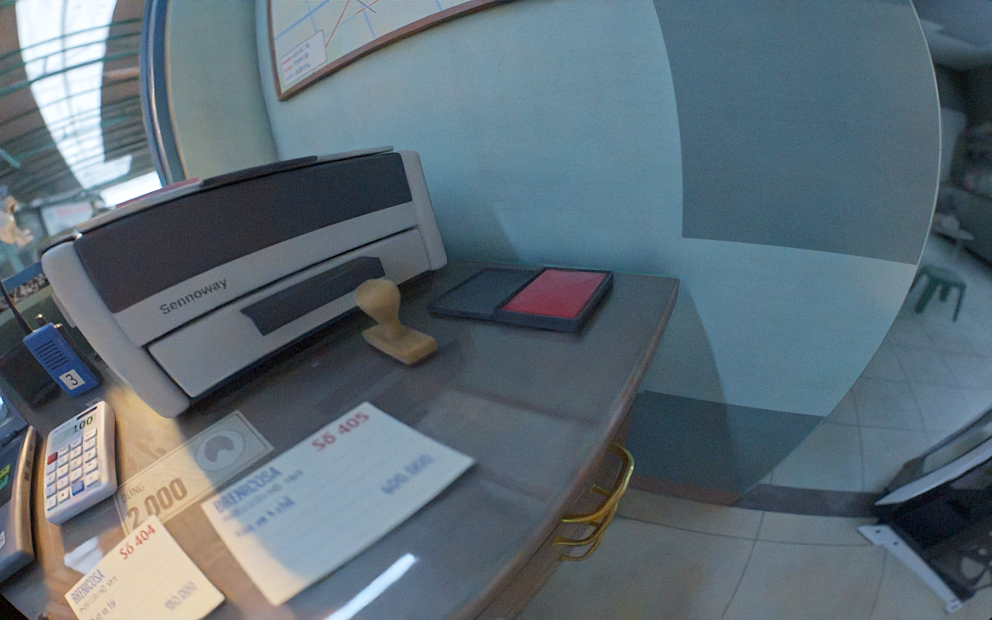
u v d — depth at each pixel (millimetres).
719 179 283
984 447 159
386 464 156
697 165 285
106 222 128
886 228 211
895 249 214
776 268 301
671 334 415
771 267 303
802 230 265
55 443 107
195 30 295
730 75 211
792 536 433
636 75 254
